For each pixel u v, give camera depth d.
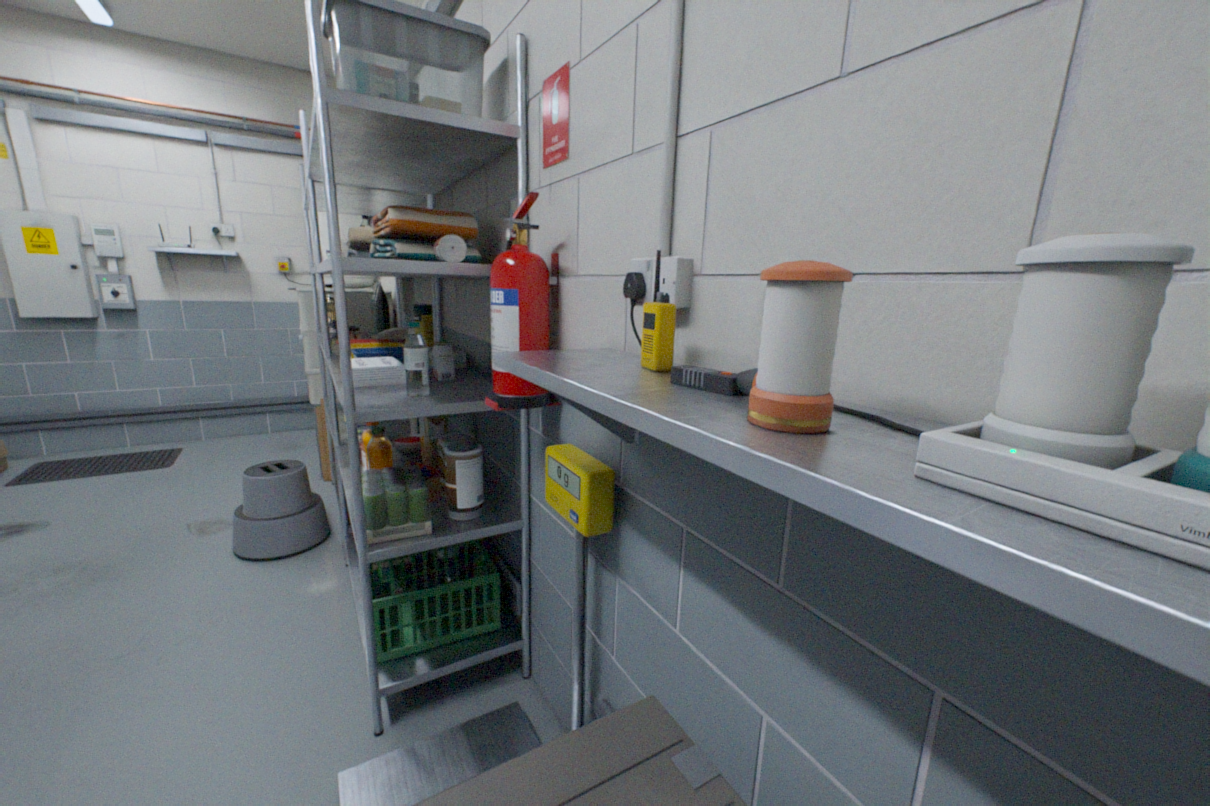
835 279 0.450
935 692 0.581
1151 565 0.263
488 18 1.553
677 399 0.619
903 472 0.388
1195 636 0.221
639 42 0.929
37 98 3.376
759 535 0.787
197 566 2.398
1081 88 0.428
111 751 1.471
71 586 2.224
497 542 1.993
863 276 0.607
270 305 4.239
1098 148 0.422
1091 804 0.468
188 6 3.149
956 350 0.526
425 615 1.640
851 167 0.604
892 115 0.559
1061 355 0.325
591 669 1.357
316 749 1.489
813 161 0.647
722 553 0.868
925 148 0.533
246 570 2.376
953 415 0.534
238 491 3.239
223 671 1.771
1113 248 0.299
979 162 0.494
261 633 1.962
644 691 1.130
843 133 0.609
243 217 4.029
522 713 1.560
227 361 4.175
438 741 1.458
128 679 1.728
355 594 1.952
